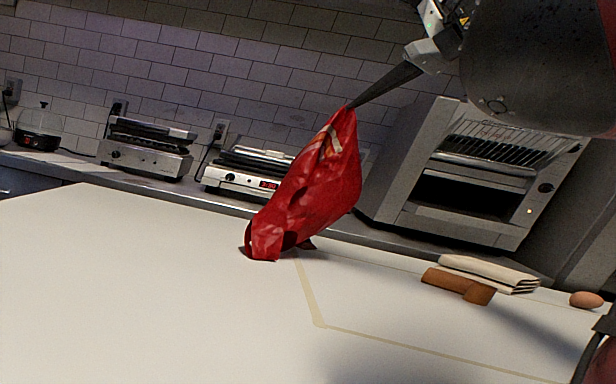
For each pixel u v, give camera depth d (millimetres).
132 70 2120
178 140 1748
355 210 2119
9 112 2319
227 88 2058
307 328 649
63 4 2086
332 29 1892
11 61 2227
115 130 1796
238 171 1712
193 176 2228
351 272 1035
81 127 2265
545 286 1407
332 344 611
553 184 1514
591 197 1435
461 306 940
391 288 967
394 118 1955
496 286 1143
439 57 830
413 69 859
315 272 969
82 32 2110
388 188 1632
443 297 982
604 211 1370
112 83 2160
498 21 329
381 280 1019
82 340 486
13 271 634
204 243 1021
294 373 510
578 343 850
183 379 451
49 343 466
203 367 482
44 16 2122
